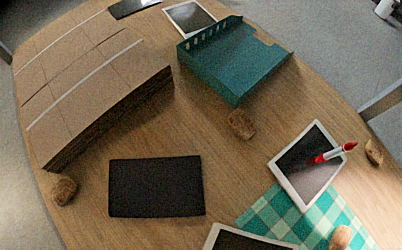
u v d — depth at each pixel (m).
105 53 0.507
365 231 0.344
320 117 0.500
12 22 1.148
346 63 0.888
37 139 0.388
